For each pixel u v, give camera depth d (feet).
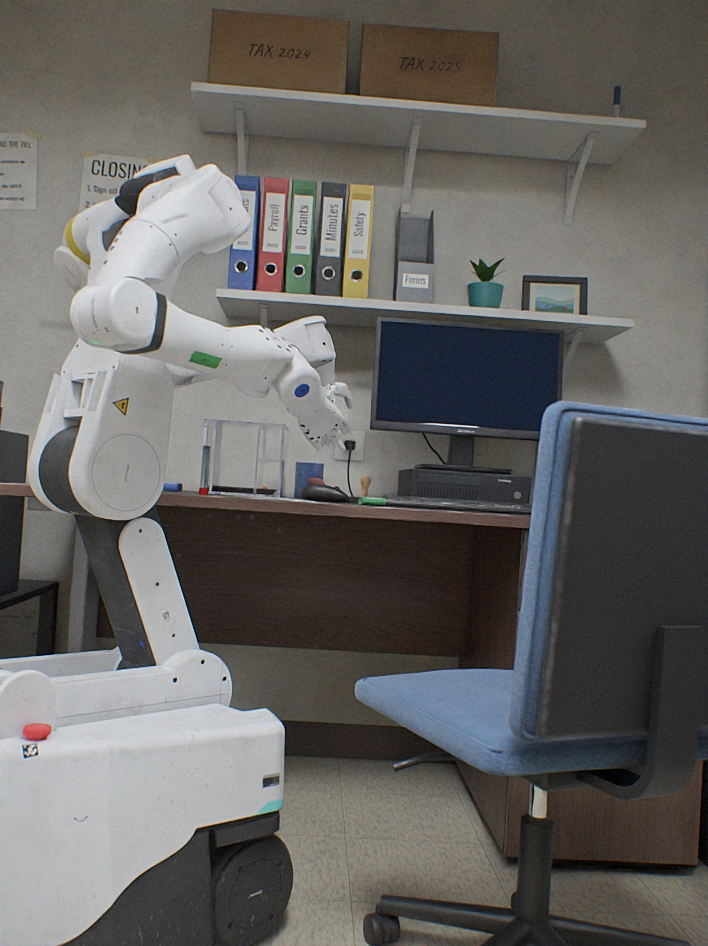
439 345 7.627
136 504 4.787
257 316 8.301
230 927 4.690
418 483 7.174
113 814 4.208
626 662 3.701
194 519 7.849
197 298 8.411
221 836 4.567
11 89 8.363
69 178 8.374
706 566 3.834
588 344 8.573
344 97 7.605
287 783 7.571
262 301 7.612
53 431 4.971
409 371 7.592
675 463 3.706
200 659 5.115
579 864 6.246
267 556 7.872
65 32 8.394
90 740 4.275
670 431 3.680
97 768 4.217
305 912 5.286
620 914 5.524
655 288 8.612
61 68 8.387
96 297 3.938
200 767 4.514
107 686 4.695
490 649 6.948
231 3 8.470
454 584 7.944
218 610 7.845
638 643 3.718
